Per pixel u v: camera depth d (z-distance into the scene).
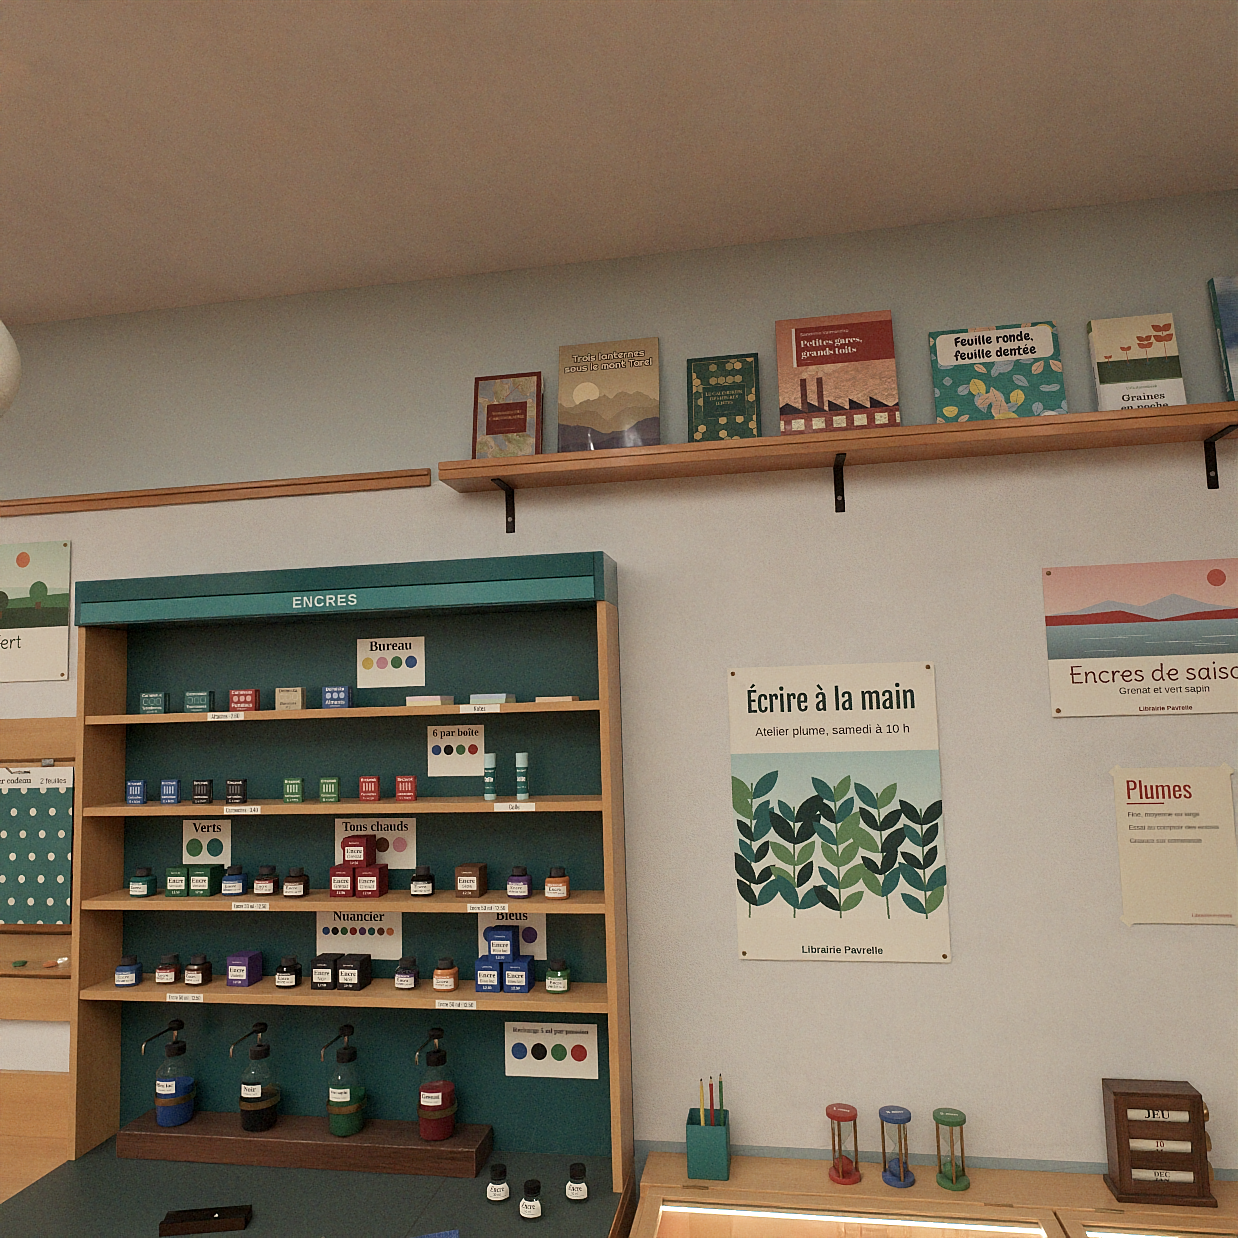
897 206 1.890
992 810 1.847
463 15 1.334
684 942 1.929
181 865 2.056
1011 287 1.922
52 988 2.141
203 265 2.050
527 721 2.007
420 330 2.140
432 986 1.944
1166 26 1.399
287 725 2.101
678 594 1.989
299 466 2.165
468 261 2.068
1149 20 1.385
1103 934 1.795
